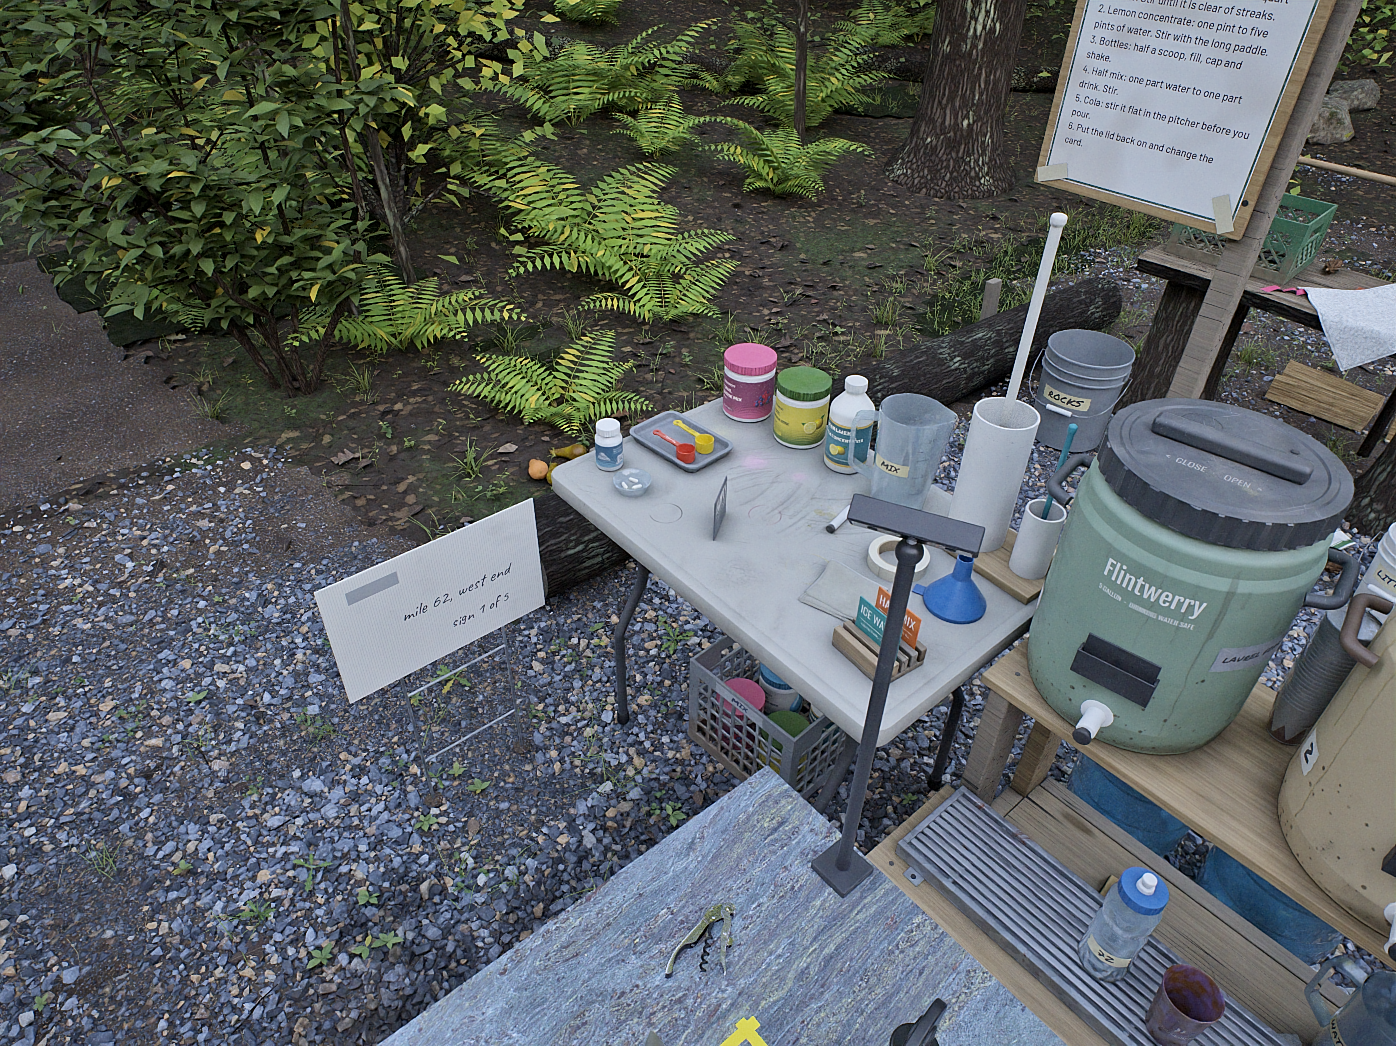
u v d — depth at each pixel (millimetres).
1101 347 3367
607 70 6323
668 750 2243
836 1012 1058
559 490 1886
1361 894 1139
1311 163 3167
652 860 1208
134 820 2063
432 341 3702
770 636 1527
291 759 2203
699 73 6662
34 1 3112
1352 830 1127
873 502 844
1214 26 1176
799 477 1903
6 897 1914
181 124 4838
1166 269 3140
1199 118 1230
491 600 1921
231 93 2857
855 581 1611
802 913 1154
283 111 2563
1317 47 1109
